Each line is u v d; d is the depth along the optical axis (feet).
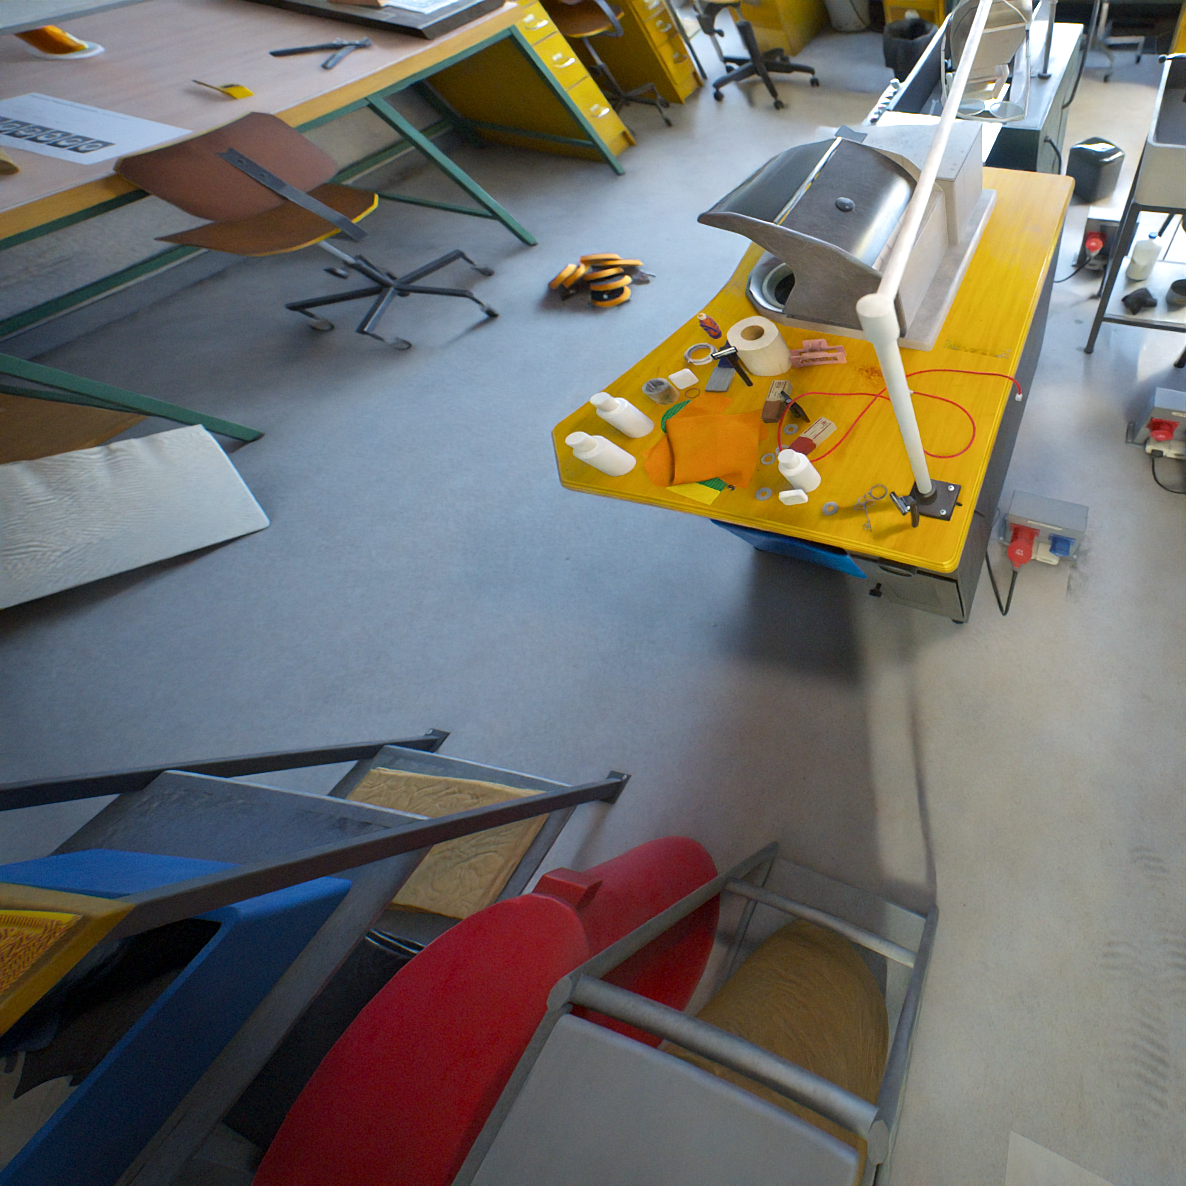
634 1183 2.202
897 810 4.558
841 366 3.625
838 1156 2.190
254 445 6.894
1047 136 5.789
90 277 7.924
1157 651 5.110
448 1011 3.073
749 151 10.583
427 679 5.327
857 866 4.408
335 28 7.542
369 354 7.669
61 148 5.925
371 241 9.041
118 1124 2.855
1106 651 5.115
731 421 3.305
